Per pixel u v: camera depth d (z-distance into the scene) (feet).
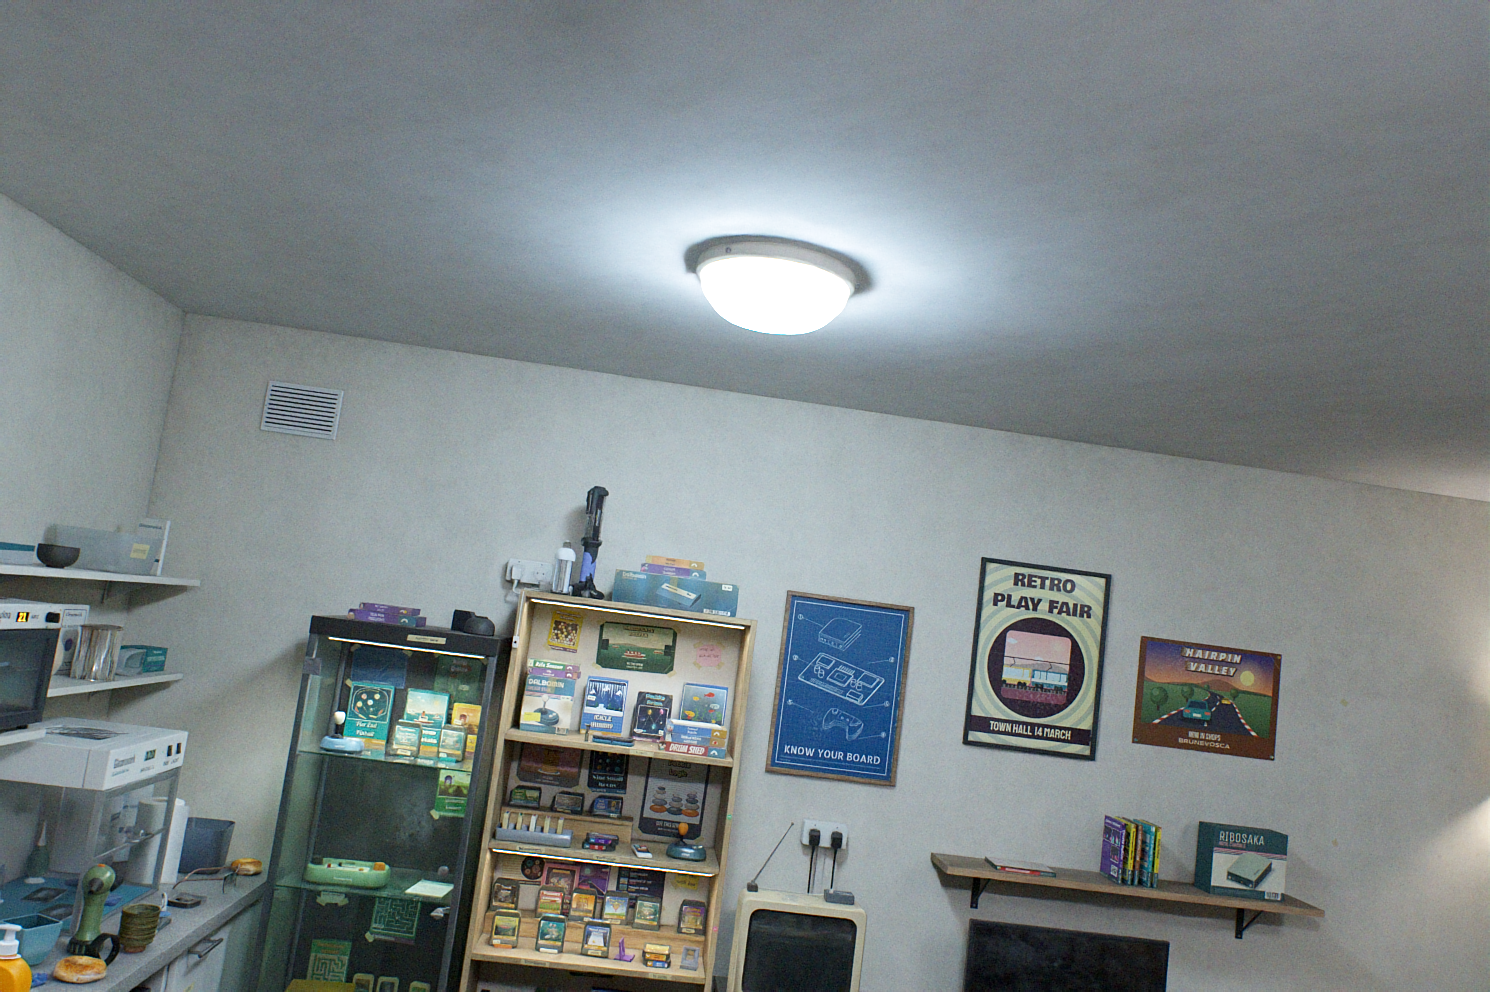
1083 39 4.463
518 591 11.633
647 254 7.835
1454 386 8.455
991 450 12.225
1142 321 7.884
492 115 5.893
